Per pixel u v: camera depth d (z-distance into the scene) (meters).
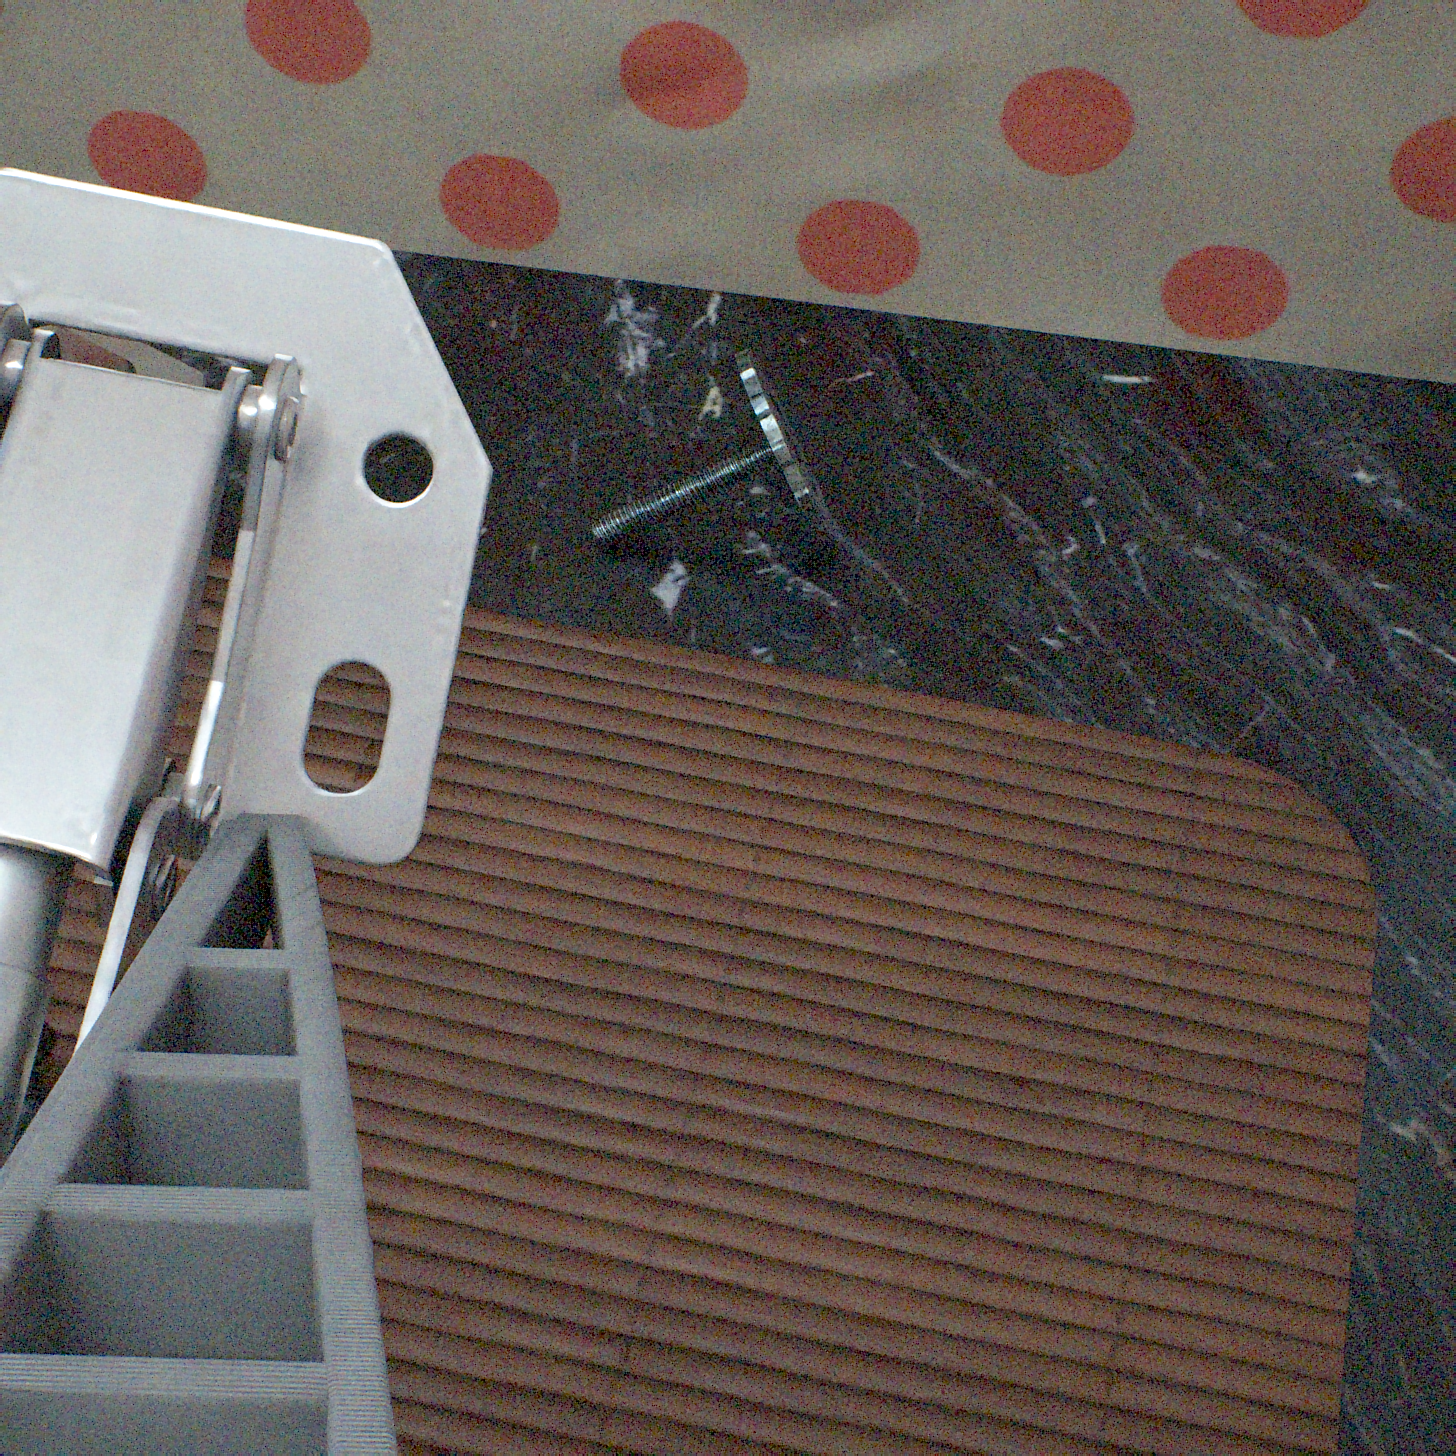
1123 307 0.508
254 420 0.179
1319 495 0.490
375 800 0.187
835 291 0.516
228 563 0.464
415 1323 0.372
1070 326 0.514
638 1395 0.366
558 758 0.438
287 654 0.188
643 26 0.474
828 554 0.476
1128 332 0.513
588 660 0.452
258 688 0.187
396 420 0.189
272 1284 0.121
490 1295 0.375
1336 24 0.452
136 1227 0.120
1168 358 0.512
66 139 0.516
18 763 0.166
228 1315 0.122
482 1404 0.364
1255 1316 0.377
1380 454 0.497
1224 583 0.475
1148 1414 0.367
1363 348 0.507
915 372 0.508
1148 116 0.473
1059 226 0.495
